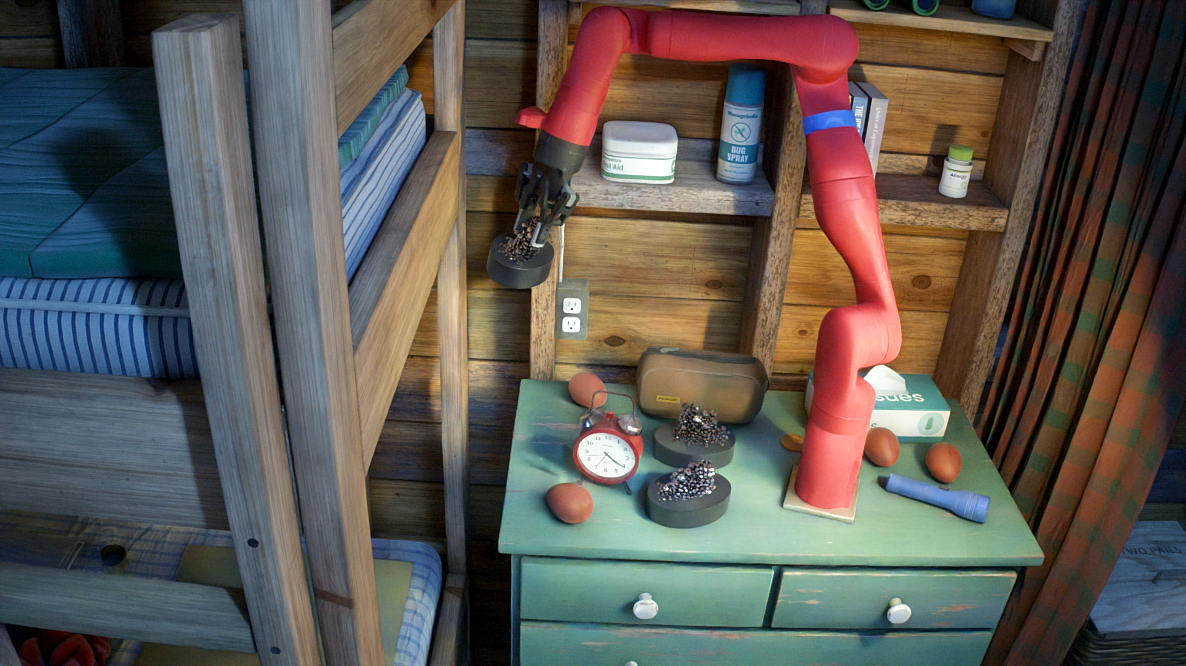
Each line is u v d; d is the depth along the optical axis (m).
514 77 1.626
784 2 1.409
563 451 1.547
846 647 1.445
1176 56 1.129
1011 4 1.432
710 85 1.626
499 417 1.970
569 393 1.703
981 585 1.379
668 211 1.743
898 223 1.583
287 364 0.726
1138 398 1.195
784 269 1.628
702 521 1.388
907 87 1.616
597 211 1.746
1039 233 1.545
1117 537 1.249
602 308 1.842
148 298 0.779
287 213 0.664
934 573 1.371
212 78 0.558
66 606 0.793
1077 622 1.328
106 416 0.755
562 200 1.364
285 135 0.636
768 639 1.436
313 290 0.694
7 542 1.711
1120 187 1.237
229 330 0.638
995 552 1.354
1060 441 1.419
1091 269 1.345
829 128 1.321
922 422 1.585
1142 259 1.168
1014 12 1.544
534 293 1.660
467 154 1.697
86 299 0.777
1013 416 1.567
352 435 0.831
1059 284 1.430
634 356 1.893
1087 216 1.320
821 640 1.437
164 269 0.779
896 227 1.747
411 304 1.105
